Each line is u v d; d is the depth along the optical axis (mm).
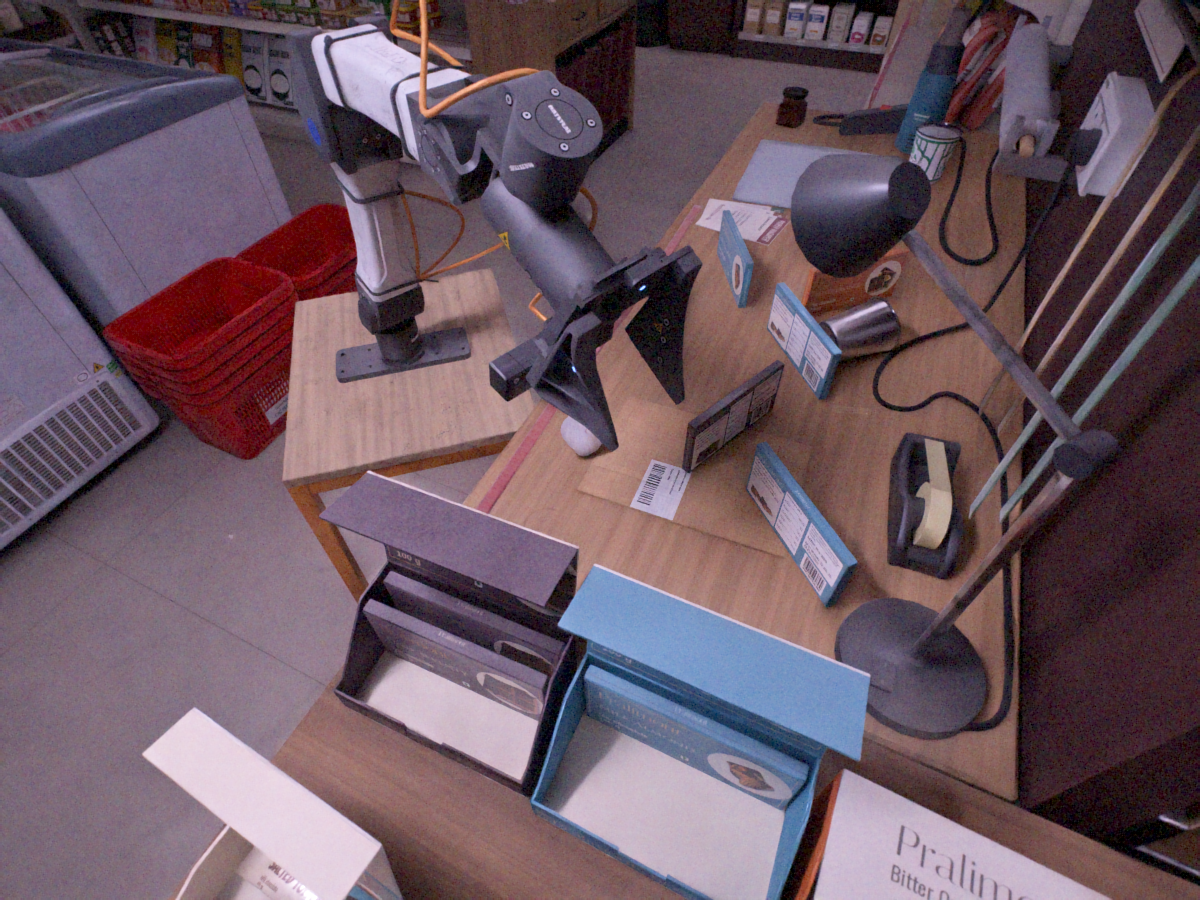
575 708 471
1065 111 1120
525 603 466
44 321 1570
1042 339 835
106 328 1653
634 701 436
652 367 519
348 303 1066
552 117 387
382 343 912
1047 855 436
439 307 1051
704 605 624
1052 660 535
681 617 368
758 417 783
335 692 490
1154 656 408
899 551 630
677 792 466
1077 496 588
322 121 603
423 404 893
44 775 1319
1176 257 552
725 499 707
